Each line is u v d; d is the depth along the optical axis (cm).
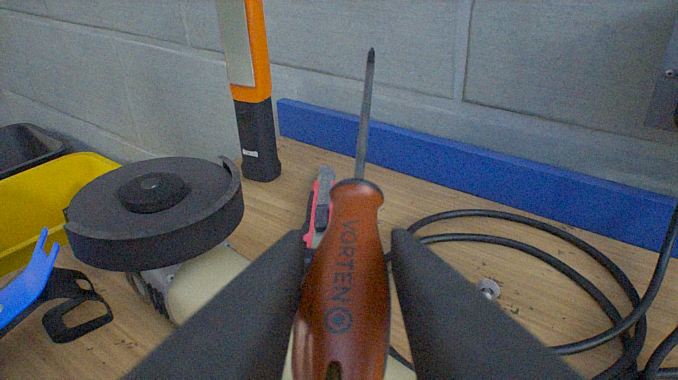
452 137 53.9
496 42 46.3
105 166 103.8
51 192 105.5
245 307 8.5
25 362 34.3
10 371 33.6
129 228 31.7
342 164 58.7
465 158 50.3
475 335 7.2
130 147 102.2
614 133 43.6
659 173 42.7
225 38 48.3
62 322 37.3
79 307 39.0
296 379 12.6
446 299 8.8
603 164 45.3
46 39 104.1
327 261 13.7
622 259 42.1
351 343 12.4
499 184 49.2
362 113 17.9
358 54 56.6
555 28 42.6
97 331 36.7
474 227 46.8
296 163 59.3
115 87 94.8
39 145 122.9
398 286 13.2
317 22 58.2
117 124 101.1
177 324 35.3
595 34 40.9
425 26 50.0
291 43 62.1
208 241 32.6
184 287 32.6
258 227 47.9
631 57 40.1
